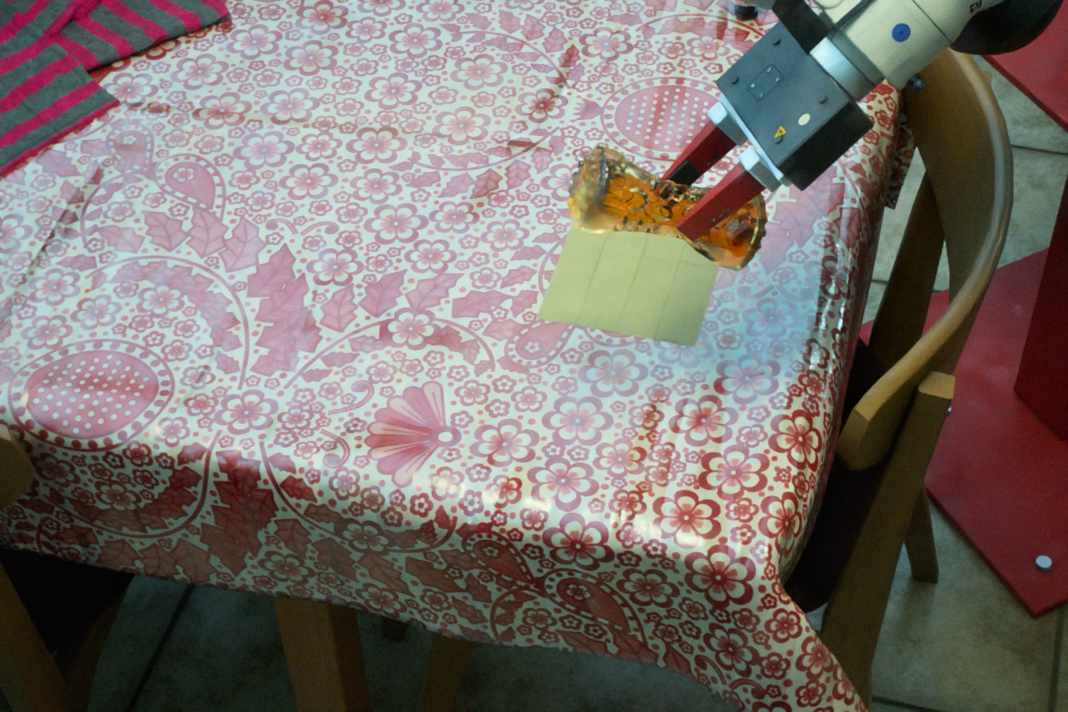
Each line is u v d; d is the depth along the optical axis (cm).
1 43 164.1
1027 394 231.9
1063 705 203.8
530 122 158.8
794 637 127.1
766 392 135.7
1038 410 230.9
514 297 143.9
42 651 153.7
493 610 135.4
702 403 135.8
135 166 155.9
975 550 218.4
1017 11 128.3
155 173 155.2
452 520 129.5
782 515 128.0
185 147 157.5
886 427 136.1
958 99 157.8
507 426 134.6
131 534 142.0
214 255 148.0
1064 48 193.3
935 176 163.7
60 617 160.7
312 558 137.5
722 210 125.0
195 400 136.8
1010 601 213.6
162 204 152.4
